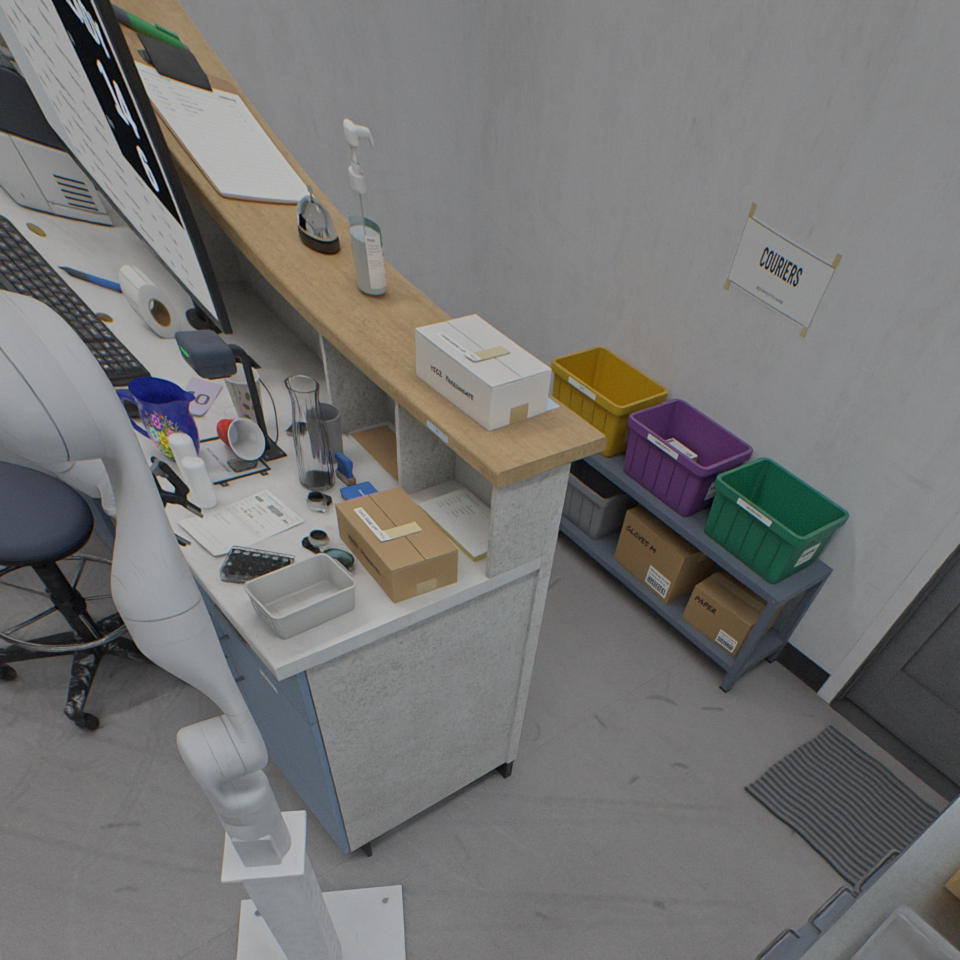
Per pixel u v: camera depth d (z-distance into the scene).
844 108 1.863
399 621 1.276
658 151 2.185
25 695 2.109
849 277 1.921
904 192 1.814
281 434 1.534
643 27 2.151
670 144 2.156
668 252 2.252
